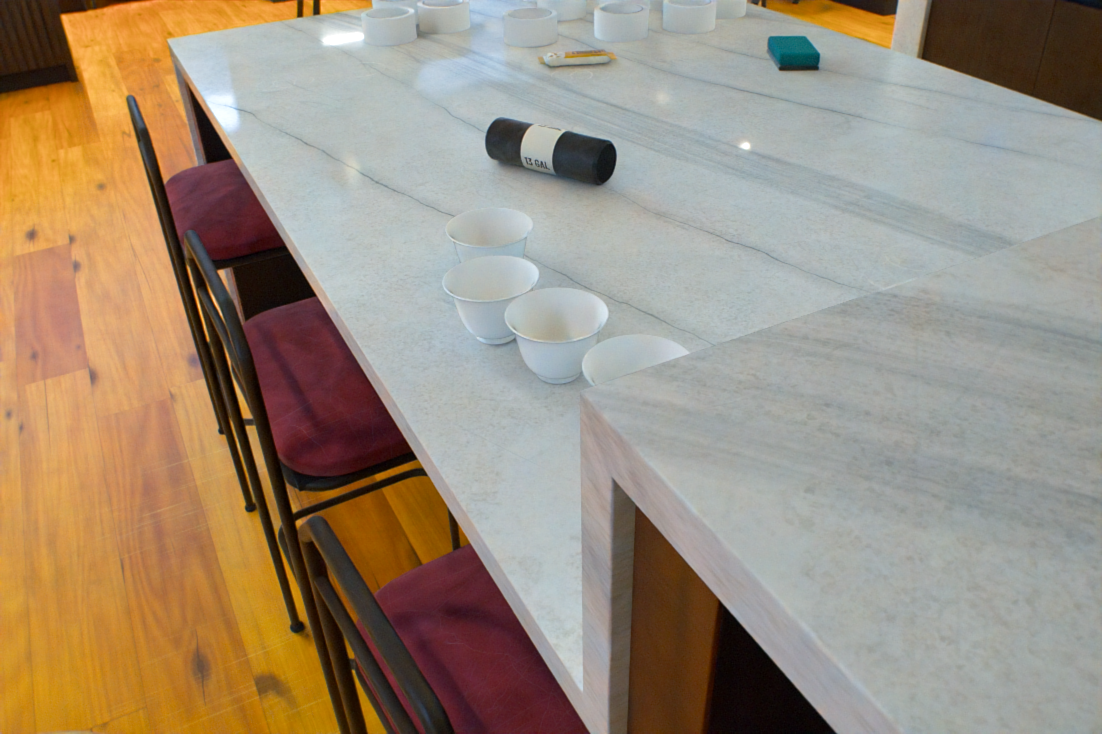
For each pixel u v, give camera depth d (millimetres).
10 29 4264
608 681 484
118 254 2904
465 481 685
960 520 333
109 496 1950
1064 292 466
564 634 565
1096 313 448
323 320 1281
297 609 1682
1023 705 267
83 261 2872
